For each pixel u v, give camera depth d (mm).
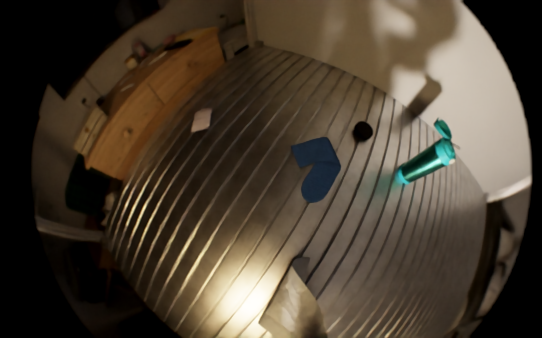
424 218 372
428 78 339
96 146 292
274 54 628
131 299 677
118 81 443
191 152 450
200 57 562
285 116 489
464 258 281
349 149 451
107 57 267
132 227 362
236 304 307
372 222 379
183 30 603
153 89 452
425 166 302
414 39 252
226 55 744
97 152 310
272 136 464
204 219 385
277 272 342
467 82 193
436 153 255
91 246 423
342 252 356
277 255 357
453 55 171
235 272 340
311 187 409
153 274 315
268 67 585
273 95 522
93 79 261
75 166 304
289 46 607
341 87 545
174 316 268
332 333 266
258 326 283
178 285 313
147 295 289
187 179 421
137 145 516
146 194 403
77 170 319
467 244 302
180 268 333
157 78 436
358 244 361
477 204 361
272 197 406
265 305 312
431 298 255
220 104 521
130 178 421
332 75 571
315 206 397
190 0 428
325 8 341
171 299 292
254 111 497
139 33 351
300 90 531
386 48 368
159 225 372
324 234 373
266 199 404
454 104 315
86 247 383
